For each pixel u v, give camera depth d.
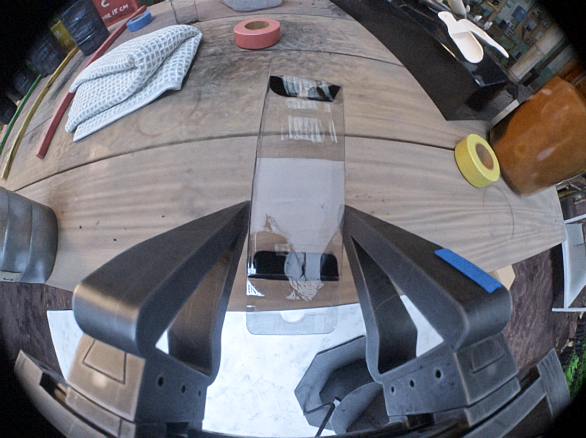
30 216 0.086
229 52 0.201
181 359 0.053
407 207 0.168
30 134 0.146
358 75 0.204
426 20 0.154
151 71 0.149
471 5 1.163
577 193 1.062
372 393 0.215
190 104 0.174
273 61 0.197
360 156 0.175
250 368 0.282
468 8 0.731
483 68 0.132
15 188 0.121
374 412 0.189
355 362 0.287
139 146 0.159
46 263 0.106
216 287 0.066
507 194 0.192
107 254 0.133
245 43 0.192
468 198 0.179
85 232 0.133
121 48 0.138
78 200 0.139
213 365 0.055
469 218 0.174
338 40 0.224
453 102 0.180
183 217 0.148
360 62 0.212
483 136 0.211
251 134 0.173
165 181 0.153
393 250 0.054
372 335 0.063
